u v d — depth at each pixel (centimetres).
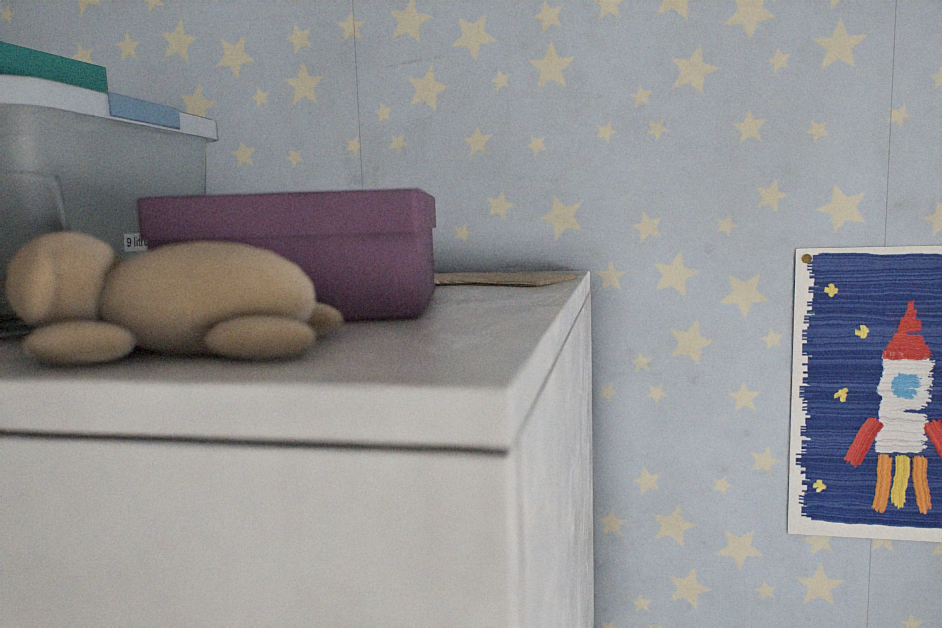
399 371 27.7
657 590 79.8
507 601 25.6
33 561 29.6
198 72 82.1
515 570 25.9
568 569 46.6
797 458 74.6
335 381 26.3
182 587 28.3
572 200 75.7
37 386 28.3
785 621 77.4
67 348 30.0
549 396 35.6
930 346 70.5
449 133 77.3
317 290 41.4
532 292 54.8
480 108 76.2
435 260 79.6
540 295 52.6
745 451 75.7
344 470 26.2
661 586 79.6
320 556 26.9
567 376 46.1
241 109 81.7
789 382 73.8
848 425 73.1
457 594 26.0
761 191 71.8
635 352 76.6
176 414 27.3
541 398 32.4
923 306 70.1
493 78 75.5
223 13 80.5
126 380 27.7
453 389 24.9
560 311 43.7
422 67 76.9
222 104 82.0
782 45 69.6
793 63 69.6
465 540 25.6
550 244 76.8
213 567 27.9
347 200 40.4
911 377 71.3
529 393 29.1
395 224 40.6
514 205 77.0
